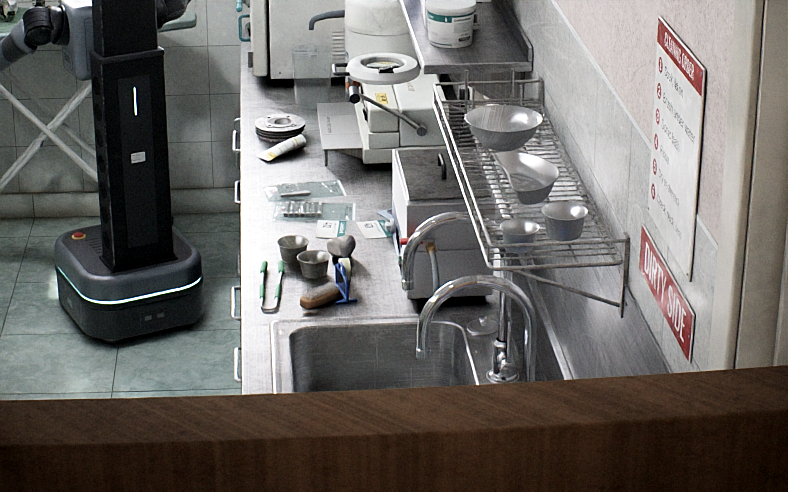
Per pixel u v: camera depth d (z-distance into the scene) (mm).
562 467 673
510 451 668
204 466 657
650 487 680
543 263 3243
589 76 2772
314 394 692
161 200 5132
